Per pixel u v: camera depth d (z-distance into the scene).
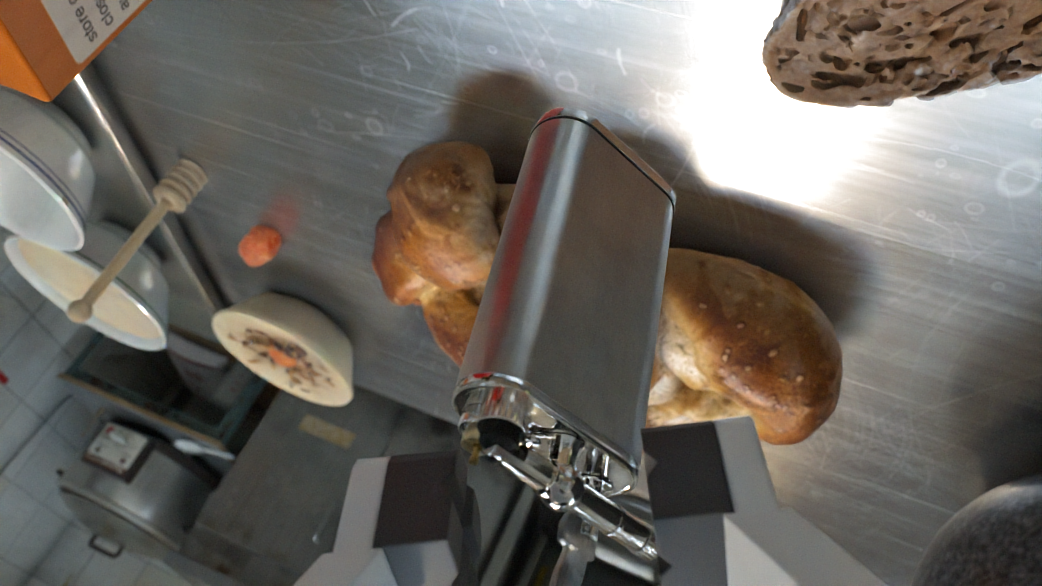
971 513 0.365
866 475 0.463
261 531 2.418
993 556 0.335
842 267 0.344
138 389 3.236
